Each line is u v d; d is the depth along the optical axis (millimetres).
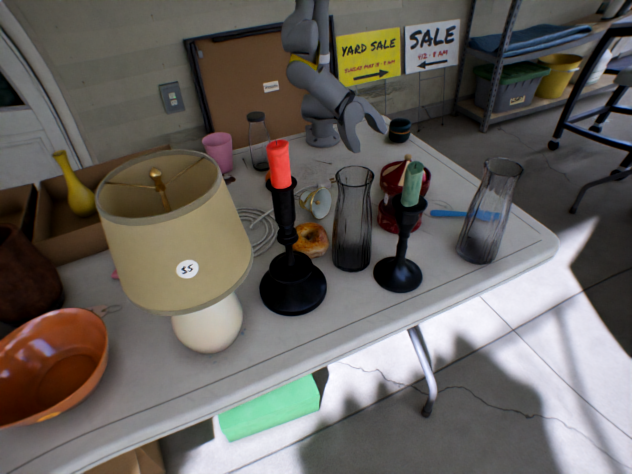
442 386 1330
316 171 1043
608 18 2709
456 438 1192
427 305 687
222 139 1053
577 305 1548
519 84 2596
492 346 1435
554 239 796
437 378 1354
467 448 1166
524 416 1227
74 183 874
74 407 549
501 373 1349
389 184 764
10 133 1772
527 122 2814
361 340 646
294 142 1173
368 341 657
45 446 532
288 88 2203
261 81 2122
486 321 1521
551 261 1744
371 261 776
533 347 1418
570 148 2506
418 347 1155
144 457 1038
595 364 1352
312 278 705
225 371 609
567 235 1869
